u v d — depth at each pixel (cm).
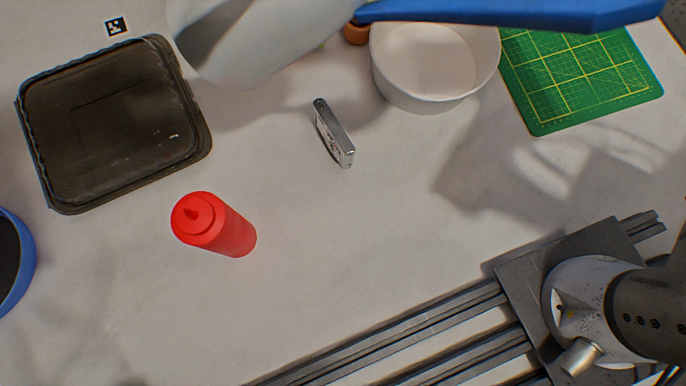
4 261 50.0
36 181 53.3
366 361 44.7
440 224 51.9
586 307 40.1
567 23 15.7
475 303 46.9
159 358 47.5
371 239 51.3
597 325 38.7
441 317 46.4
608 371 44.0
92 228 51.6
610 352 38.9
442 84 56.5
